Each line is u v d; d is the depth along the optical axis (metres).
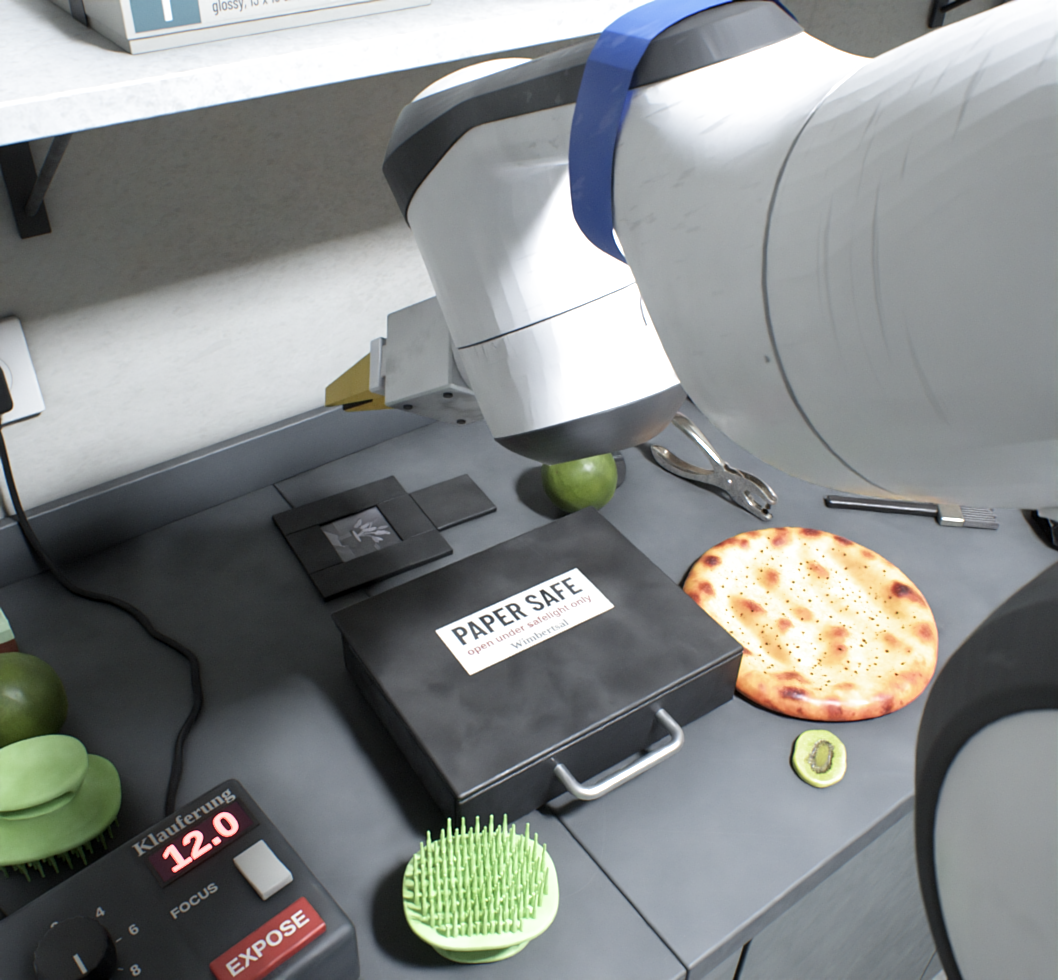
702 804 0.750
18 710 0.723
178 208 0.833
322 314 0.969
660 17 0.303
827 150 0.223
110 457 0.912
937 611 0.909
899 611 0.884
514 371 0.463
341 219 0.929
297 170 0.879
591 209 0.325
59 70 0.541
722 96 0.278
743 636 0.865
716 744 0.791
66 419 0.869
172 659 0.840
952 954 0.150
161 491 0.943
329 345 0.992
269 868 0.621
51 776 0.666
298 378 0.990
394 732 0.747
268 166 0.861
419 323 0.644
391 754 0.775
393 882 0.695
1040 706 0.123
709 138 0.272
